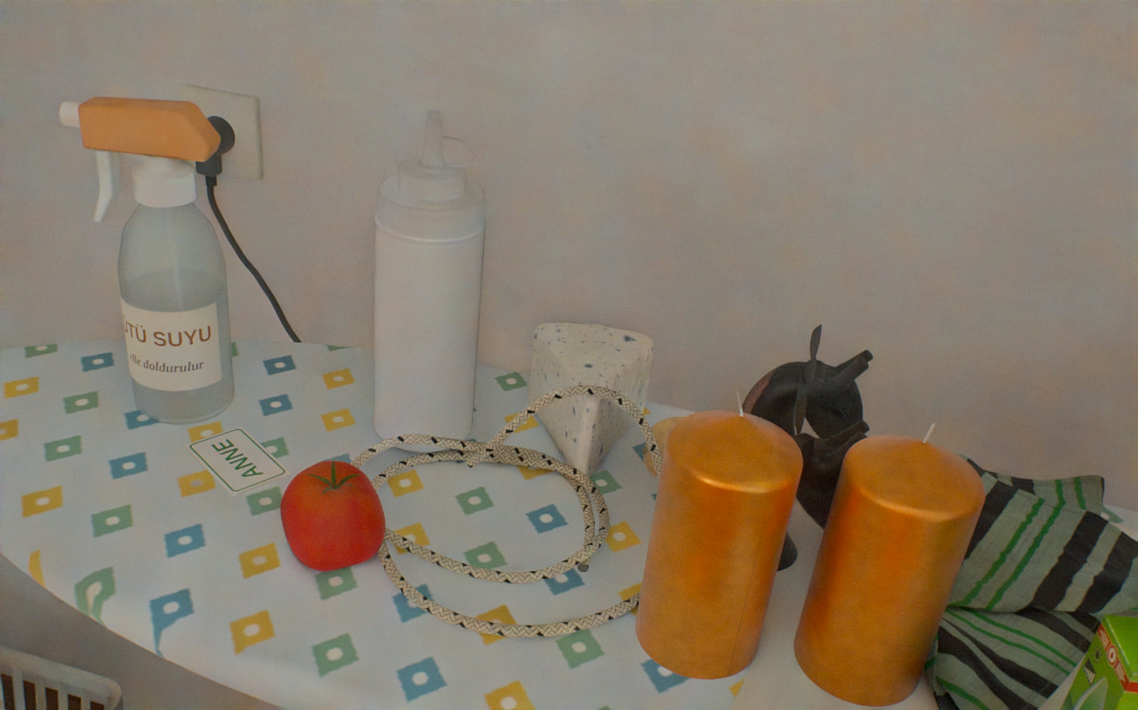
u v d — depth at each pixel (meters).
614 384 0.703
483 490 0.695
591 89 0.904
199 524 0.637
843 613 0.541
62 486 0.656
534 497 0.694
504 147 0.950
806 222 0.909
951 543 0.508
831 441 0.631
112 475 0.670
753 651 0.576
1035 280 0.880
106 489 0.657
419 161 0.643
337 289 1.071
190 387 0.710
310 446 0.718
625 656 0.578
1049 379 0.918
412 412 0.696
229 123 1.001
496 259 1.007
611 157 0.928
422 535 0.649
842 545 0.531
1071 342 0.897
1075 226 0.852
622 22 0.870
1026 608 0.630
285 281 1.084
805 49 0.842
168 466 0.684
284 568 0.611
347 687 0.541
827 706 0.560
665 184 0.927
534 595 0.612
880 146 0.863
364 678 0.546
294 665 0.549
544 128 0.932
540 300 1.015
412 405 0.694
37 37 1.025
